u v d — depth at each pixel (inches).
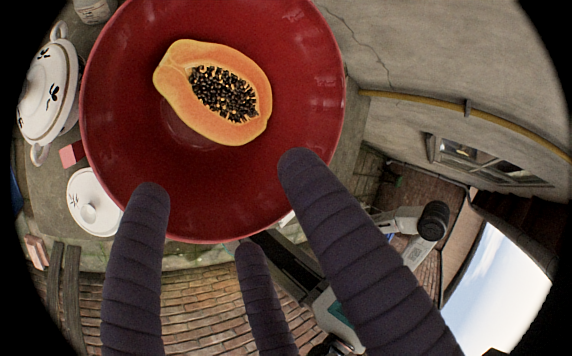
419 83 12.90
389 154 106.69
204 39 6.85
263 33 7.52
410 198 122.58
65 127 2.61
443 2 3.25
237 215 7.78
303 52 8.22
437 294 49.57
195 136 9.45
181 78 5.73
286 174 2.18
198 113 6.99
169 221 5.15
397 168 132.71
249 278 2.76
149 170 5.85
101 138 2.98
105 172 3.01
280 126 11.02
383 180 137.12
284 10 5.90
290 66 9.23
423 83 12.50
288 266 35.67
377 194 144.65
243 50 8.66
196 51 5.67
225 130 8.43
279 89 10.45
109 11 2.28
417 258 18.49
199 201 7.44
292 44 7.98
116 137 3.93
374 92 18.26
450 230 93.71
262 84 9.08
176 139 8.57
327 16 8.78
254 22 6.70
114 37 2.00
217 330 28.50
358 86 19.60
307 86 9.60
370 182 126.02
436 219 14.60
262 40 7.99
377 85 17.85
